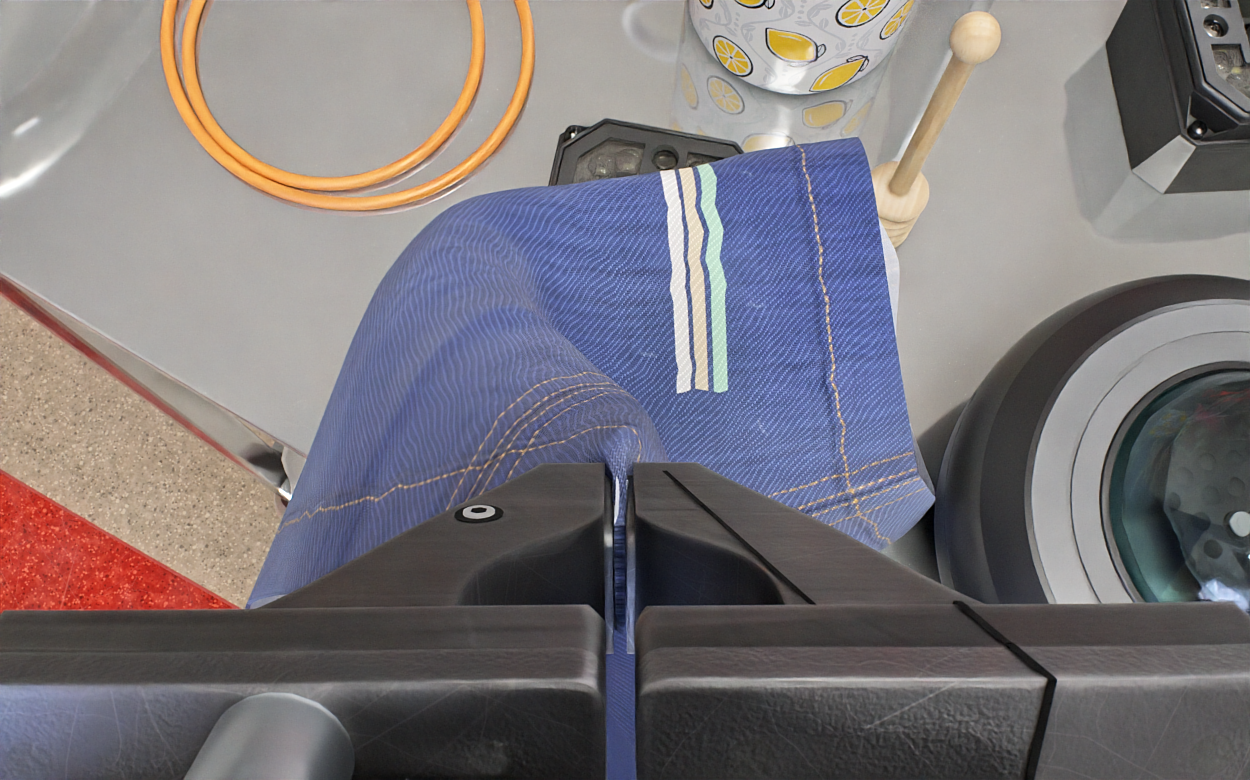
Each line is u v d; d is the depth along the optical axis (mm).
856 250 324
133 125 394
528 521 123
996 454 300
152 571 1091
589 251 318
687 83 399
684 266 320
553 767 71
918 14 407
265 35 404
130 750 71
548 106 397
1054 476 292
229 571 1092
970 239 385
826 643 74
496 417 202
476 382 221
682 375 323
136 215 386
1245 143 355
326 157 392
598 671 72
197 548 1097
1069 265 382
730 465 321
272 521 1104
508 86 399
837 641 74
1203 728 70
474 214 305
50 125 394
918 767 71
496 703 70
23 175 389
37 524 1103
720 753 71
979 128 395
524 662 72
